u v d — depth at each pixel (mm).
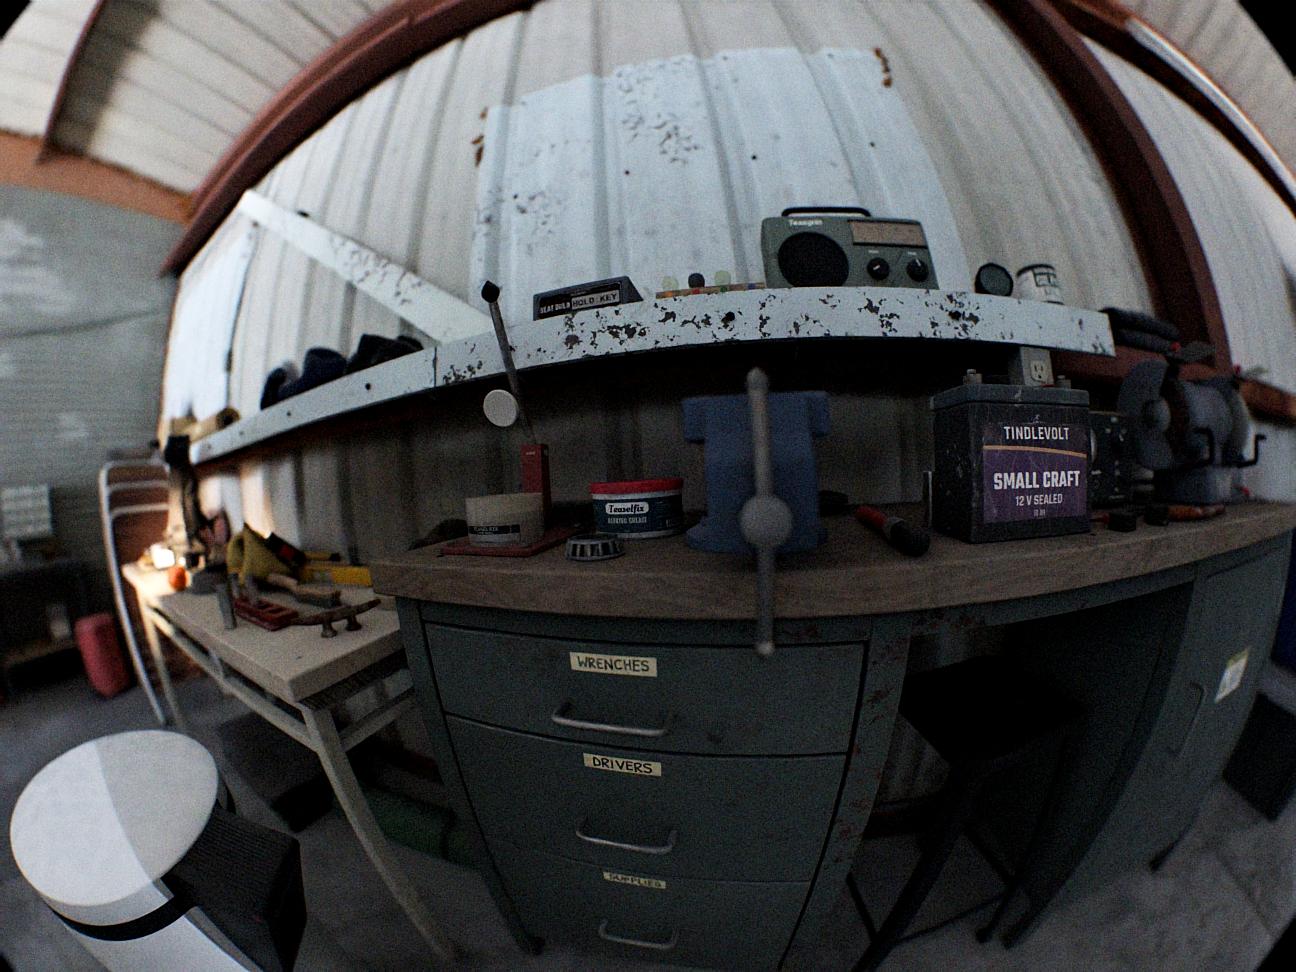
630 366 644
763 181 729
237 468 1339
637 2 728
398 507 1045
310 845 650
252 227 1268
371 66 919
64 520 933
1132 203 383
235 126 1157
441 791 1024
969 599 263
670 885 384
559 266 865
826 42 616
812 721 329
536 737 406
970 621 287
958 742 364
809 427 270
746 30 669
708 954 384
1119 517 240
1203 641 164
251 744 844
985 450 296
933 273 460
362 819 403
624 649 369
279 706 1128
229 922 100
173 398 1656
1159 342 348
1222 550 142
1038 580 243
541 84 843
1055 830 312
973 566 261
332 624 524
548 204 860
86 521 1122
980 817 640
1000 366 459
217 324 1387
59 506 889
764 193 733
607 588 340
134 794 125
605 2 780
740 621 342
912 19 503
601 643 378
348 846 698
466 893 641
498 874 465
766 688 338
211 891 102
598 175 835
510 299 902
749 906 359
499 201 920
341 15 779
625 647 369
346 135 1094
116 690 846
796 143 695
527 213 876
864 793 317
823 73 661
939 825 332
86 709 602
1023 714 360
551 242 866
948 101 556
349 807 393
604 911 418
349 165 1071
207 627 431
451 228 944
